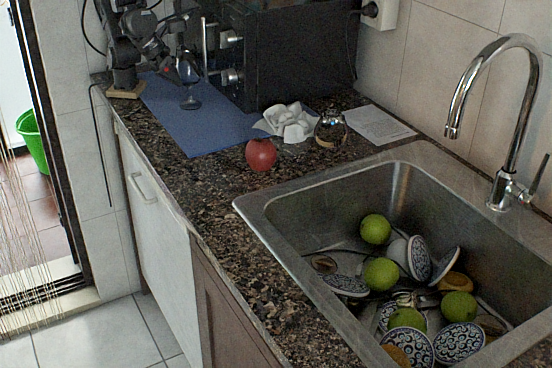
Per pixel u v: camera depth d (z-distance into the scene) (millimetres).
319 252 1166
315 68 1318
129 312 1985
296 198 1068
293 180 1087
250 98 1268
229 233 954
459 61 1108
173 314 1648
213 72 1337
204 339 1333
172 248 1392
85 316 1962
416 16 1180
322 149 1196
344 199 1141
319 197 1100
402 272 1089
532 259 927
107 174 1741
